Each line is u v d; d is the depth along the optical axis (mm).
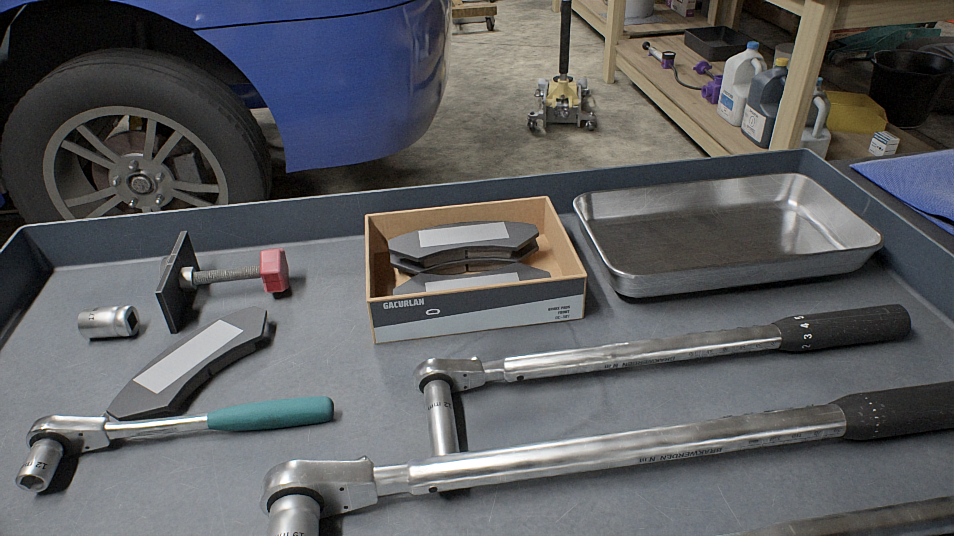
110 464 436
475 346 520
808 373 483
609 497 402
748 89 2409
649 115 3102
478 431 448
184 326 554
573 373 477
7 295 570
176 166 1719
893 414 414
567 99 3058
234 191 1726
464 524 390
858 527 359
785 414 416
